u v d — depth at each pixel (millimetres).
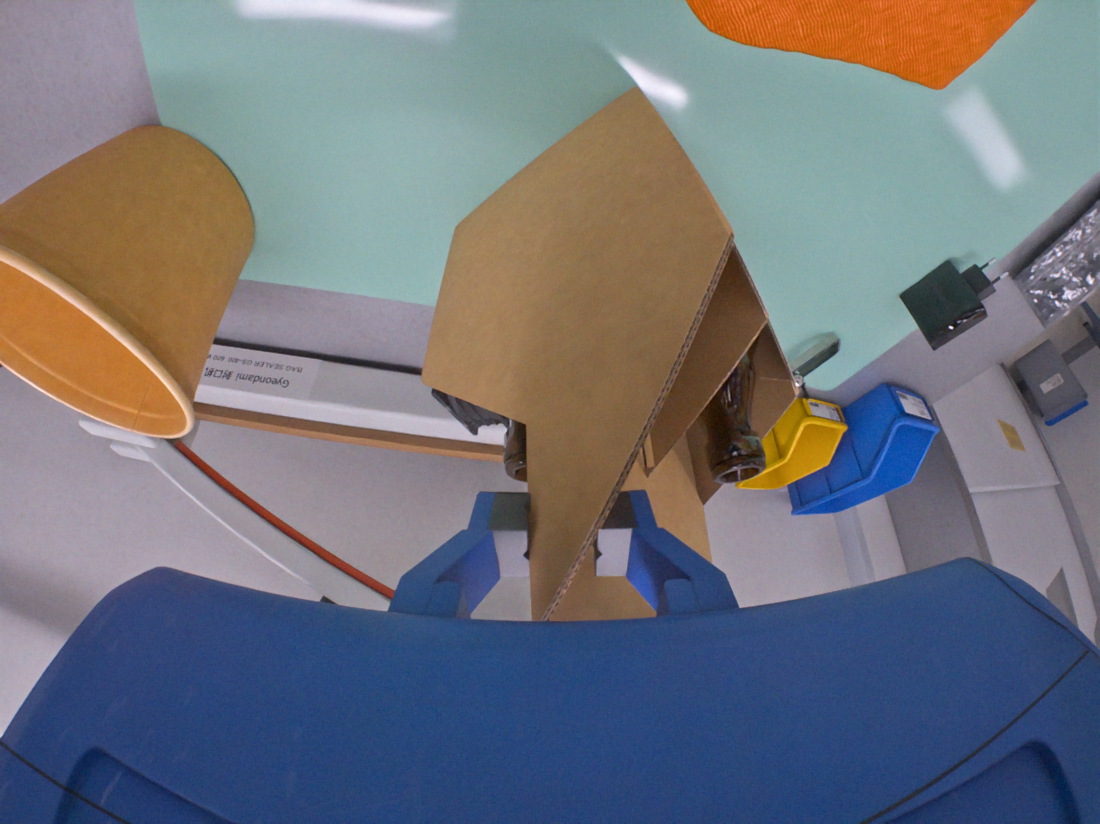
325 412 337
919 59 121
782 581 555
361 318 318
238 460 394
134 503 314
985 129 148
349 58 144
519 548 91
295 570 275
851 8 111
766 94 166
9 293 110
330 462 438
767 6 124
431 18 134
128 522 301
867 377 427
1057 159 143
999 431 1004
